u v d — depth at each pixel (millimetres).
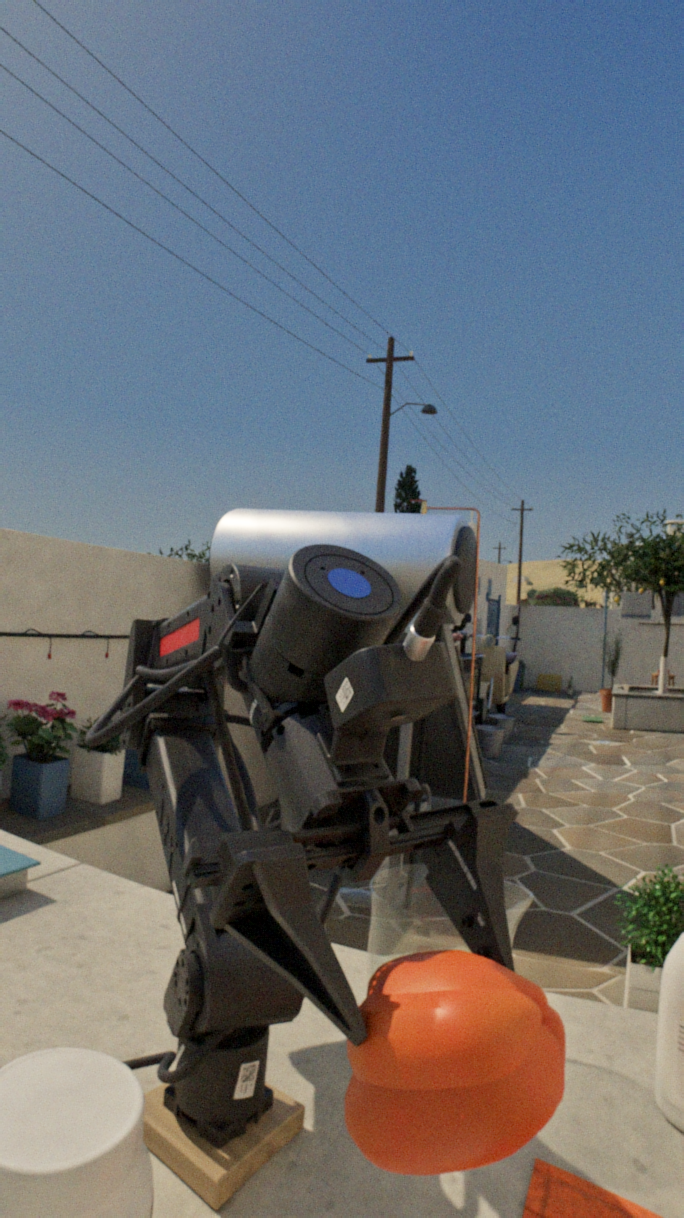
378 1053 225
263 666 370
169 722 586
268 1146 362
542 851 3500
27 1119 247
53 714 2322
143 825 2572
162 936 646
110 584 2999
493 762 5817
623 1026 516
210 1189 330
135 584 3153
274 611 367
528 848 3550
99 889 739
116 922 662
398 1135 211
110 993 526
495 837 312
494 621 10969
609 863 3289
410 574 3055
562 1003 554
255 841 278
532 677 12014
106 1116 254
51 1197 222
